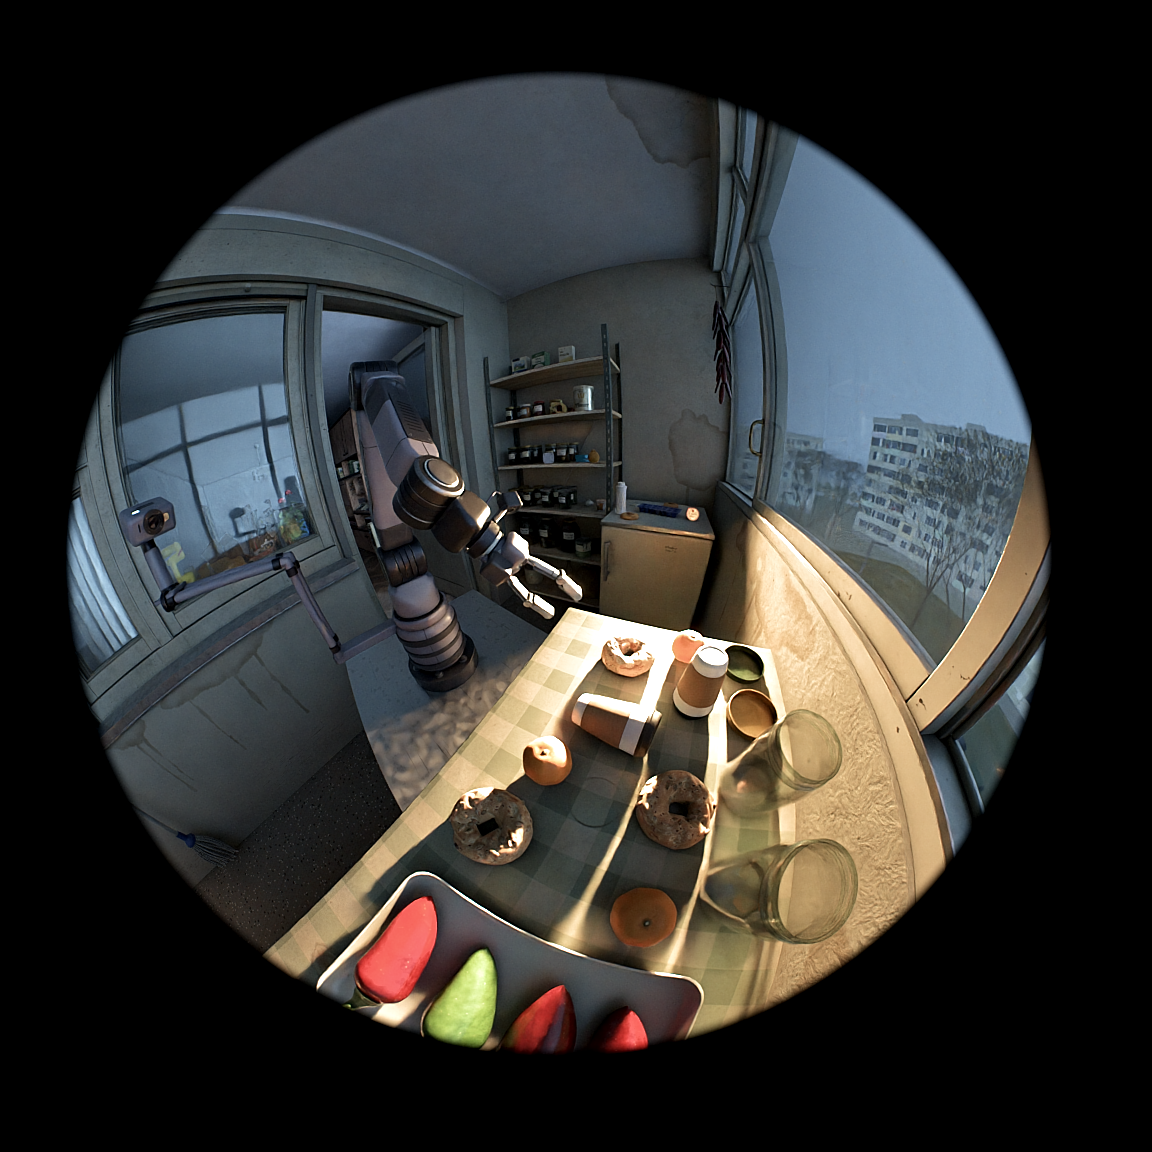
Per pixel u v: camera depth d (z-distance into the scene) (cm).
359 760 74.9
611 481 130.7
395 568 42.5
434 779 21.3
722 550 98.7
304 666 66.9
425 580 49.8
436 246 54.1
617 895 9.7
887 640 10.7
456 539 22.4
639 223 46.8
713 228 34.8
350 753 76.7
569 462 146.5
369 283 47.9
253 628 46.0
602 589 132.1
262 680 48.2
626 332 108.7
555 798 20.3
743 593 61.7
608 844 15.0
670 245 58.5
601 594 133.9
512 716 30.9
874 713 9.1
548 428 163.1
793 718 22.2
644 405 127.9
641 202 32.9
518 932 6.3
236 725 32.6
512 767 23.9
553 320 121.2
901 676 7.7
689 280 74.1
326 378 158.4
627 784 21.1
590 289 100.4
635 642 39.9
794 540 36.6
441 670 55.0
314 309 37.3
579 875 12.1
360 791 61.1
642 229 50.7
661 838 13.4
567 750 23.0
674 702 29.3
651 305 93.0
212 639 31.7
